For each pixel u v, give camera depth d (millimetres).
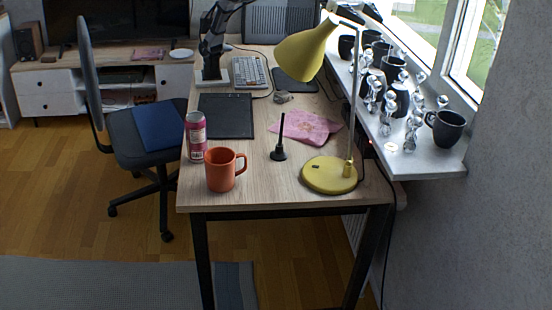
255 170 1113
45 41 2455
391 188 1075
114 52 2369
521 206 776
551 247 675
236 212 1050
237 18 2624
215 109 1351
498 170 860
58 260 1594
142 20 2313
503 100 834
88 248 1689
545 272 685
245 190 1040
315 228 1943
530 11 713
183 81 2390
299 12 1407
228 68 1659
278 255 1784
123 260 1664
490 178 892
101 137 2418
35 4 2286
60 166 2143
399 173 952
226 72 1583
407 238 1353
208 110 1342
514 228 797
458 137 1021
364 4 1034
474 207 958
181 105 1899
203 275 1178
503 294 818
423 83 1398
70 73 2236
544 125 703
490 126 888
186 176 1066
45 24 2192
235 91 1491
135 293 1526
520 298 755
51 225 1767
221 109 1354
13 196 1888
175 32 2398
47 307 1389
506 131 828
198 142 1067
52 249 1647
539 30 694
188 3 2304
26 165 2114
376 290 1608
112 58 2290
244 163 1052
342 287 1661
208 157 1022
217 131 1241
